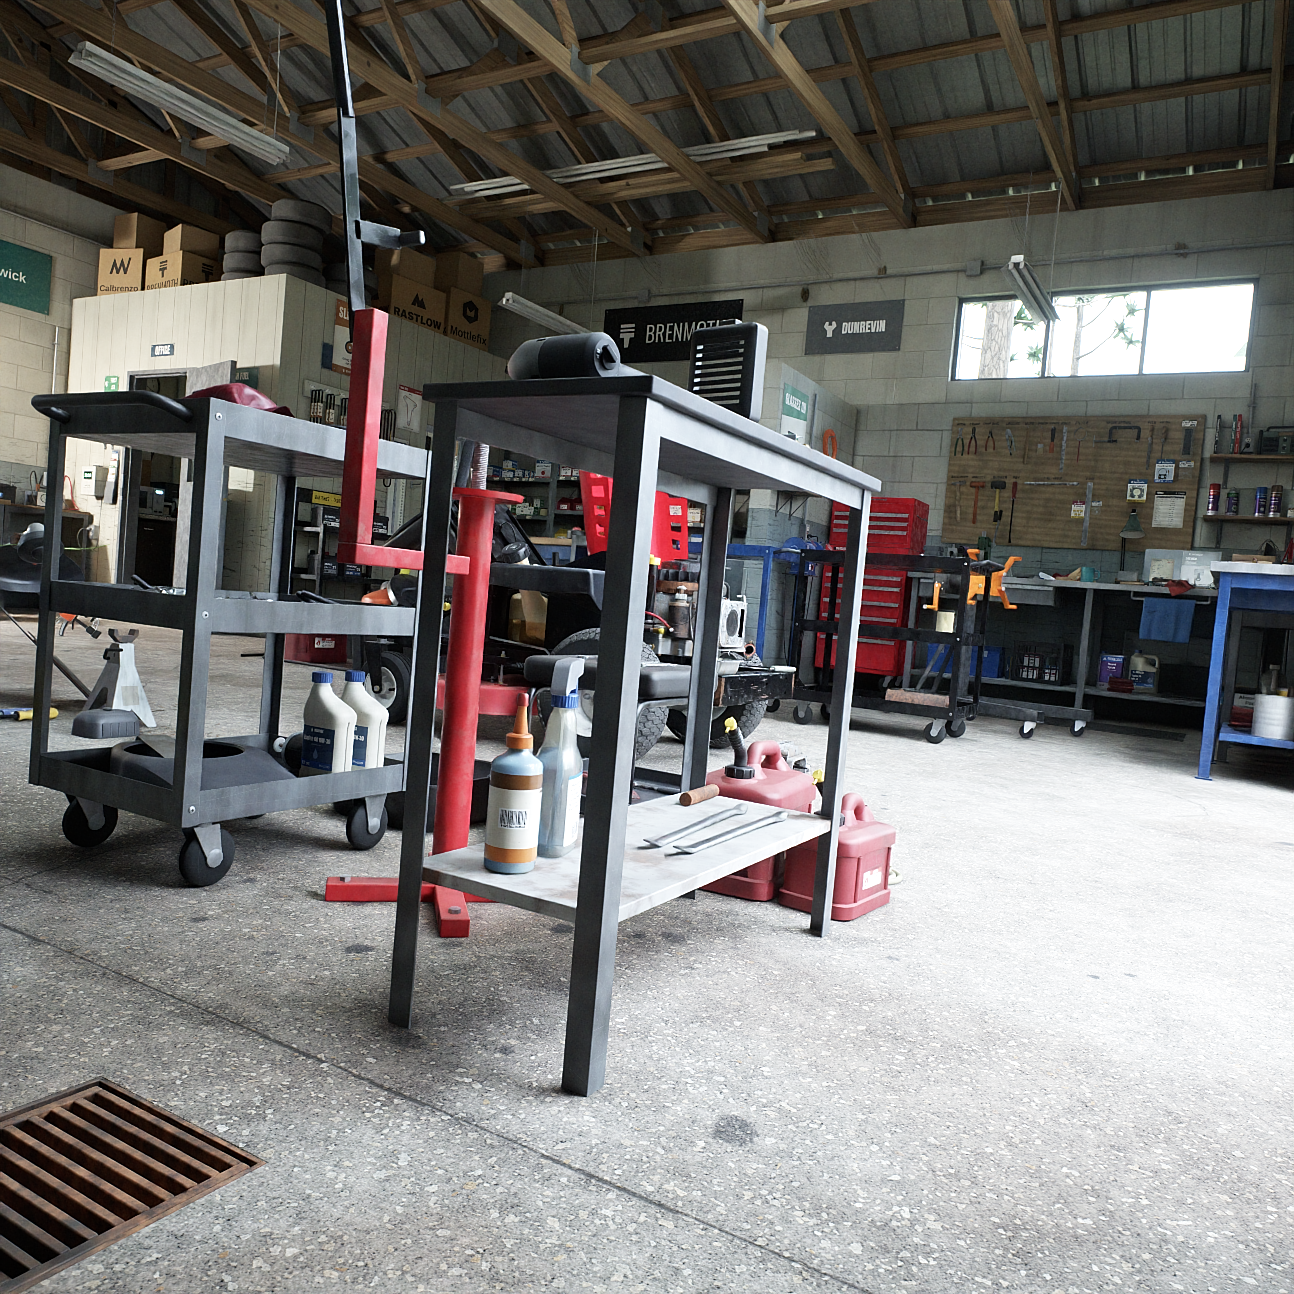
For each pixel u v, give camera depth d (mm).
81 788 1773
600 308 9483
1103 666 7057
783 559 5213
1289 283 6778
